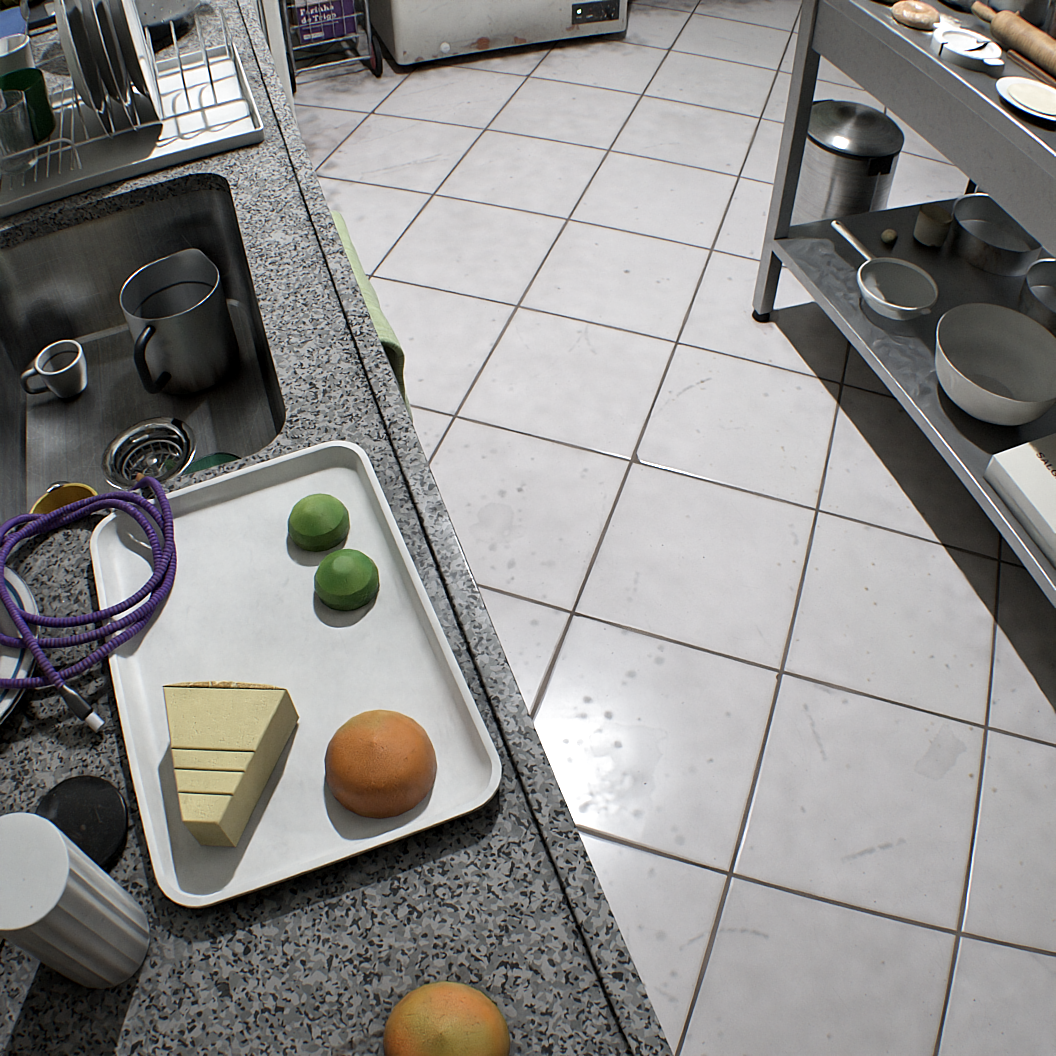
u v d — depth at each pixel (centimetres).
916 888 143.9
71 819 59.9
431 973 55.6
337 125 285.0
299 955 56.1
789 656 170.8
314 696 67.1
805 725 162.4
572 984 55.3
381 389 85.1
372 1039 53.0
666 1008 133.8
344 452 79.5
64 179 110.2
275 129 115.5
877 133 210.0
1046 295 197.9
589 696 166.3
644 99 294.0
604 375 214.5
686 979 136.5
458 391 211.4
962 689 165.9
